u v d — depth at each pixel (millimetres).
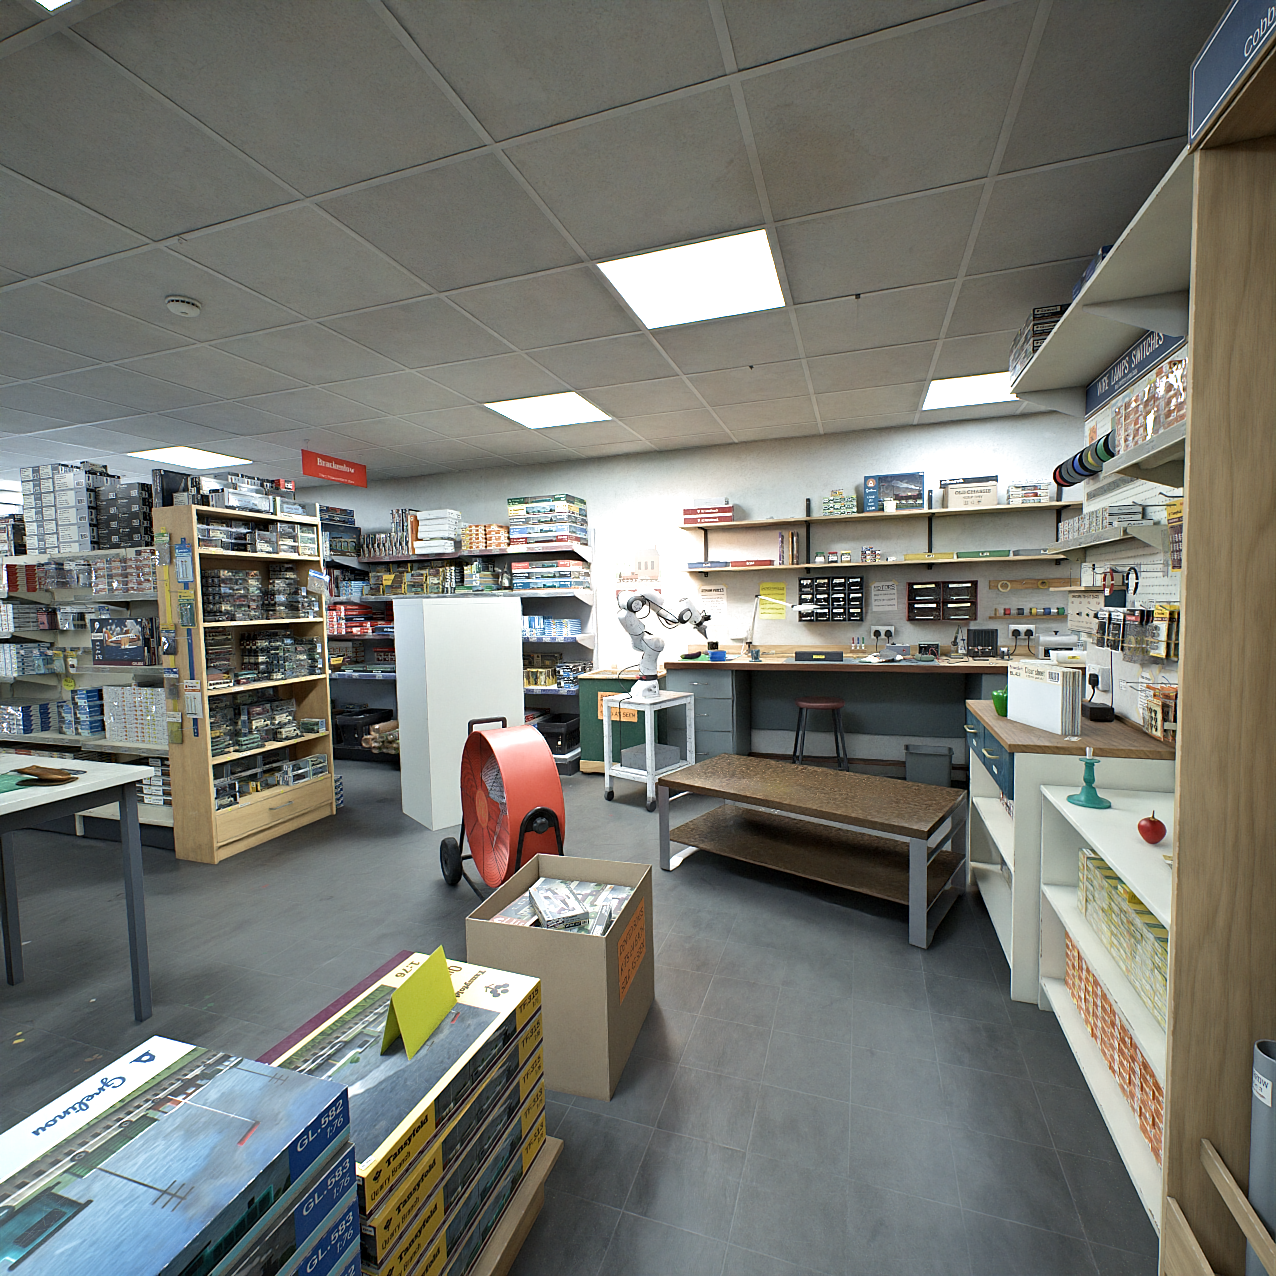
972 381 3502
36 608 4039
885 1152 1498
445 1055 1143
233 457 4872
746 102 1488
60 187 1733
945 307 2584
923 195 1847
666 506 4988
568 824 3739
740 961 2296
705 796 4207
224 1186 725
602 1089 1669
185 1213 693
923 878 2324
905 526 4441
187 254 2074
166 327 2606
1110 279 1704
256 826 3498
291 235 1980
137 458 4845
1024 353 2402
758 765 3249
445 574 5234
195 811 3294
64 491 4170
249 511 3483
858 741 4637
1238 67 907
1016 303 2561
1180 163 1244
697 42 1325
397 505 5806
